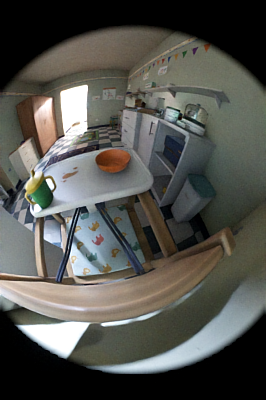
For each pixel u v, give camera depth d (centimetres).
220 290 8.3
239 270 8.5
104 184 27.0
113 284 11.6
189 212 85.0
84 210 104.6
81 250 31.5
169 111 53.9
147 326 7.4
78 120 354.0
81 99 296.7
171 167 87.3
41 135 134.1
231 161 48.4
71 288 8.4
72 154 175.6
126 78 148.1
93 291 7.8
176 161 82.2
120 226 39.9
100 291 7.8
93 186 26.3
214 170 72.2
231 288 5.8
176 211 103.7
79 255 30.1
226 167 56.3
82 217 39.8
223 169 60.5
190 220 110.6
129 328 7.2
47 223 85.1
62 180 26.7
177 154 78.0
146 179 29.8
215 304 5.2
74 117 325.6
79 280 24.7
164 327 5.7
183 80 38.9
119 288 8.5
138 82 119.4
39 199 16.5
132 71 104.9
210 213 86.8
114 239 36.4
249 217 31.3
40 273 9.9
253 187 30.0
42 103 68.5
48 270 25.8
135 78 117.9
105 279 27.5
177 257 15.9
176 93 65.1
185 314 7.6
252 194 31.8
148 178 29.7
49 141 191.7
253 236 13.4
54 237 78.3
